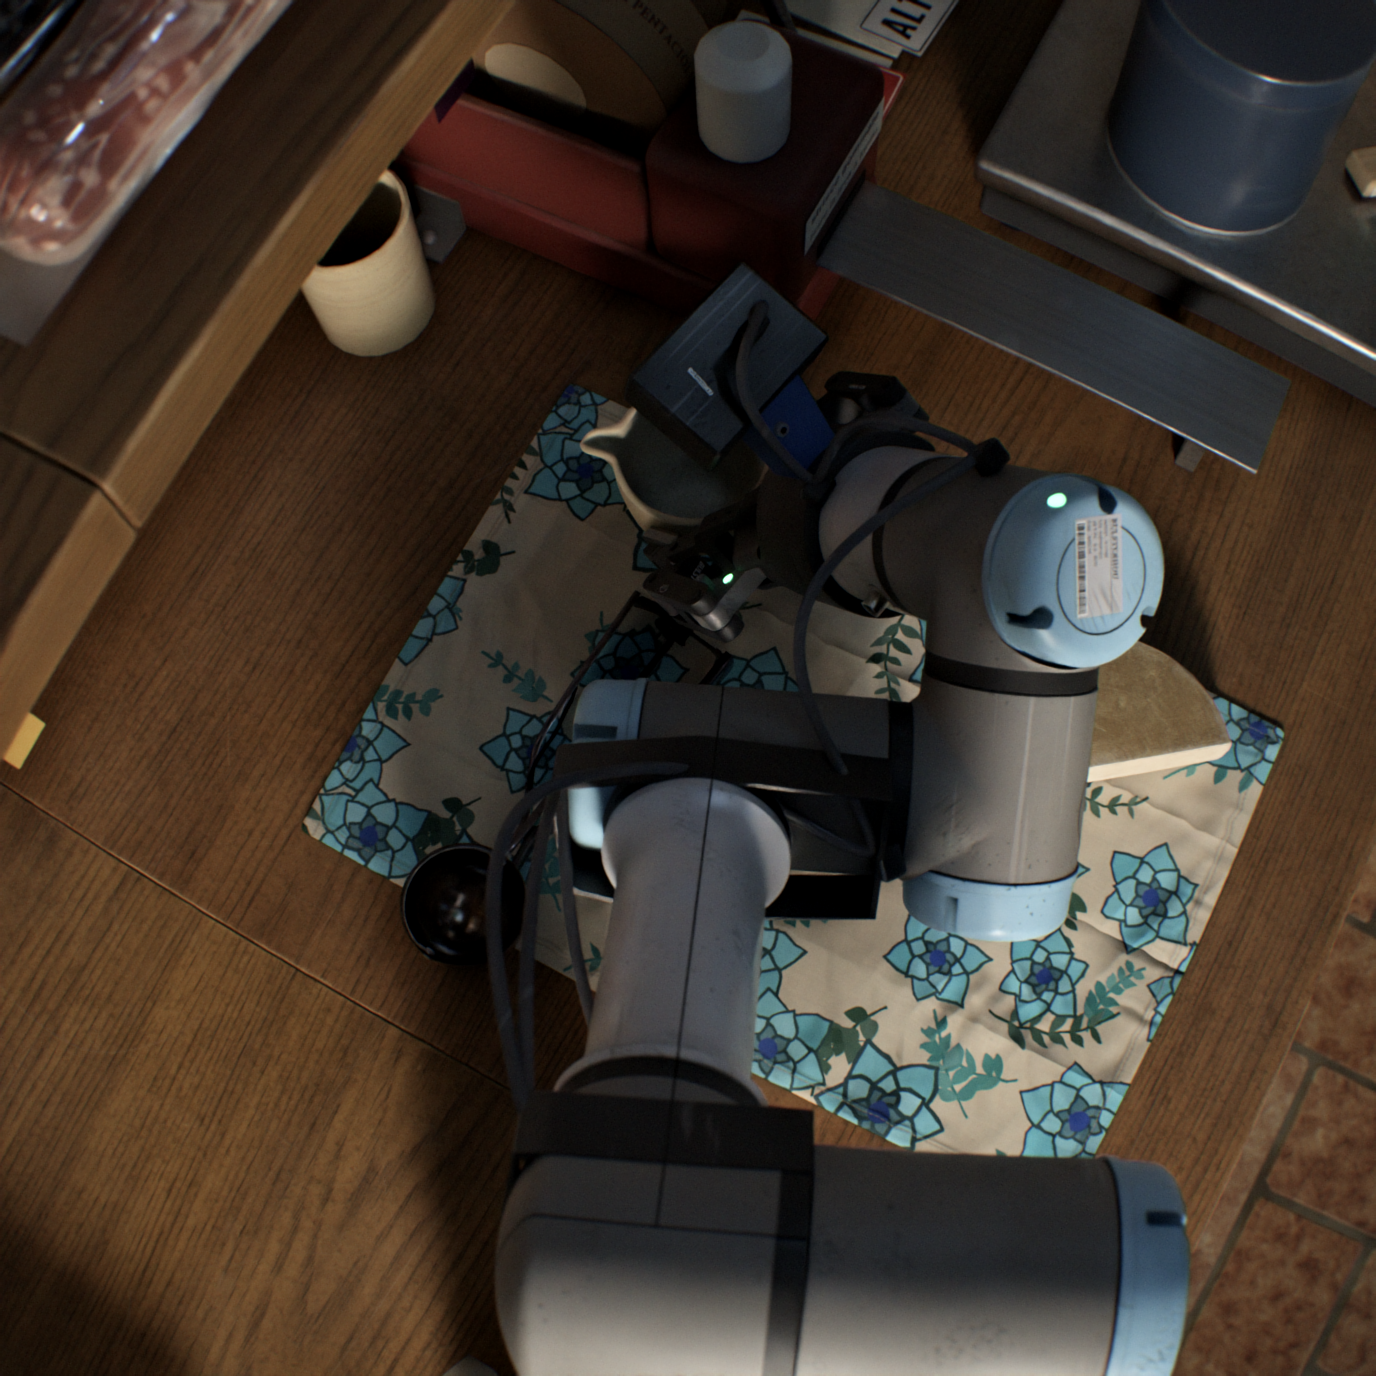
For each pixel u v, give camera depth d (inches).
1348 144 32.66
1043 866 22.04
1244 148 28.98
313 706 32.88
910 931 31.11
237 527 34.08
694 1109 16.43
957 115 36.45
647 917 19.60
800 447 25.09
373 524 33.96
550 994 31.06
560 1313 15.03
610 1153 15.92
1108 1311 14.73
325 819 32.16
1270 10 27.23
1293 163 29.42
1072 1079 30.11
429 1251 29.69
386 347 34.87
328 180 15.60
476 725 32.60
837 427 26.15
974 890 22.04
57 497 14.52
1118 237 32.48
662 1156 15.92
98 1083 30.79
